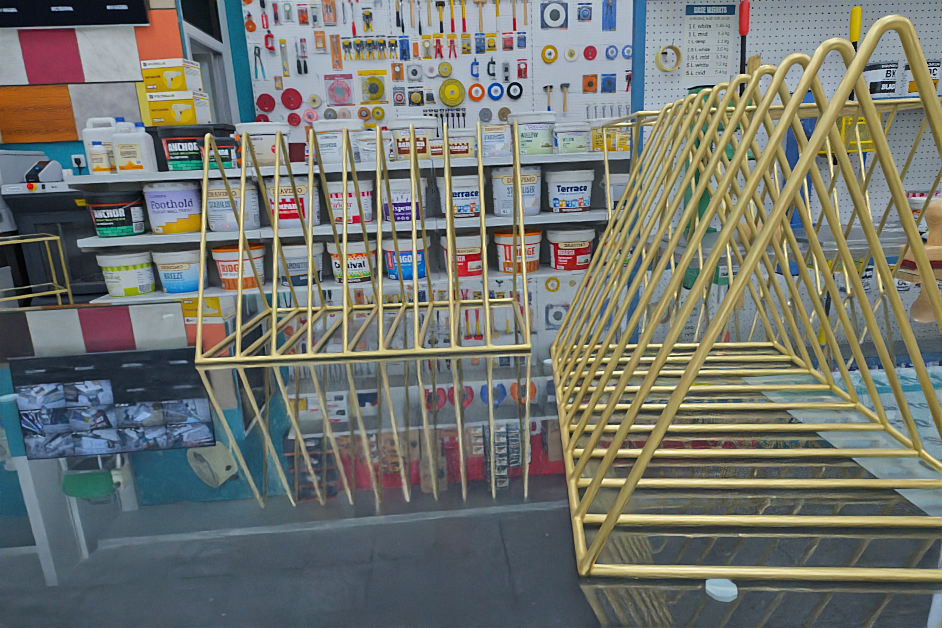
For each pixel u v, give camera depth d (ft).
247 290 11.605
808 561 0.751
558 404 1.152
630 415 0.743
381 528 0.860
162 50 13.825
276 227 1.590
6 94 13.777
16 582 0.779
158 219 11.094
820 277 2.383
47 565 0.810
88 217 12.553
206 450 1.127
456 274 1.971
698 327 1.777
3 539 0.874
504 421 1.195
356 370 1.534
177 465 1.074
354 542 0.830
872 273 2.419
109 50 13.734
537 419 1.197
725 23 7.338
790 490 0.909
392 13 17.194
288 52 17.216
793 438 1.071
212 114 16.446
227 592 0.742
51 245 13.517
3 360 1.758
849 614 0.663
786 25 7.406
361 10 17.108
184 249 11.672
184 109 12.159
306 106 17.606
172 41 13.797
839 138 0.729
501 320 1.953
